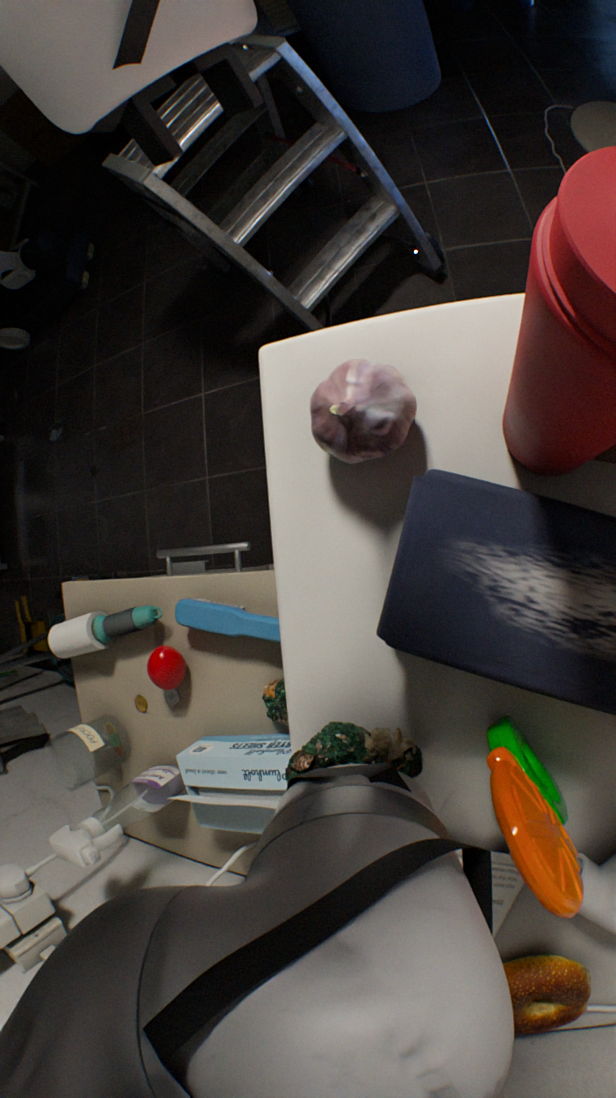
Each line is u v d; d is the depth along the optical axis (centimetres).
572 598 16.7
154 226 154.3
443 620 18.9
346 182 121.1
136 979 6.1
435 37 99.4
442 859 10.0
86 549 172.1
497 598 18.0
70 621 57.0
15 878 35.6
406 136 111.1
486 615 18.2
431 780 23.6
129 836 63.1
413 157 111.3
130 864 55.4
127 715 58.9
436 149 107.9
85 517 171.7
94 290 168.9
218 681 51.9
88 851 35.0
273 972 5.8
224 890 9.3
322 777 17.6
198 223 71.2
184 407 148.9
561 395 9.7
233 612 46.4
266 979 5.8
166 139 8.6
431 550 19.0
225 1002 5.2
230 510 142.9
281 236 131.5
